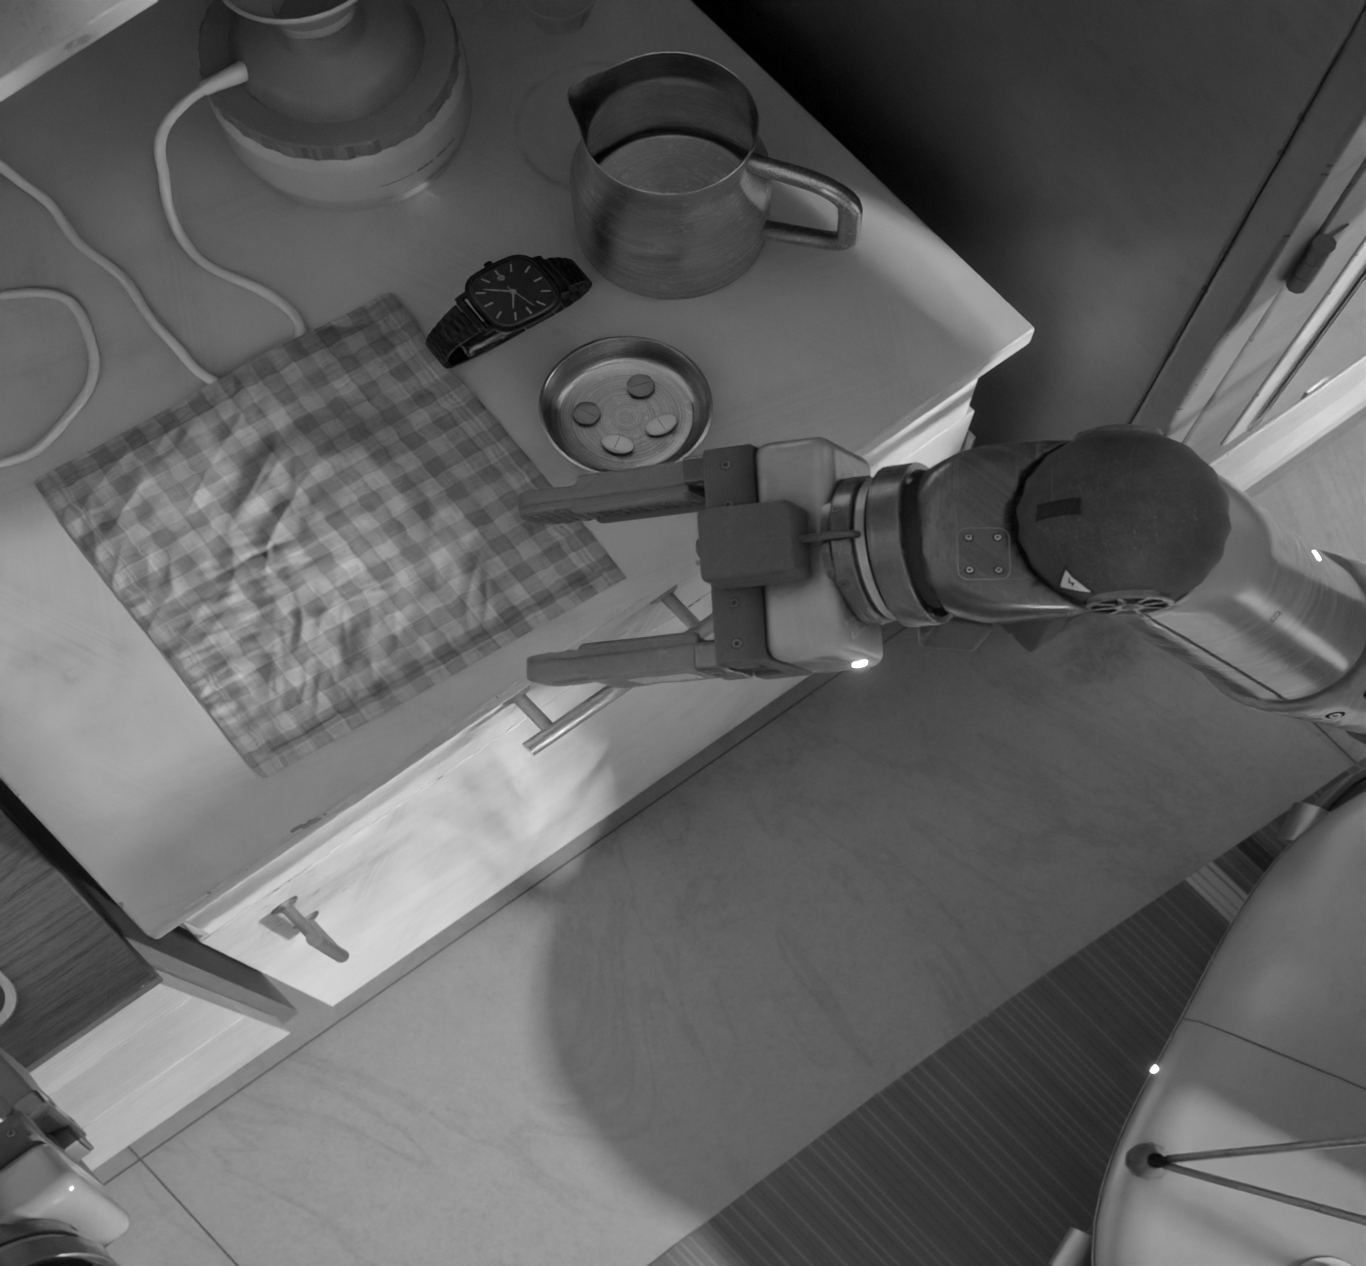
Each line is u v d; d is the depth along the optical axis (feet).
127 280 5.010
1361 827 6.740
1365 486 7.840
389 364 4.987
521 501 3.959
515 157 5.072
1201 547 3.593
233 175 5.069
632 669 3.848
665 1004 7.554
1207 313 4.658
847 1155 7.456
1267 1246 6.528
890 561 3.674
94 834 4.820
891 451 5.450
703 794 7.672
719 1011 7.549
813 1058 7.521
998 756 7.688
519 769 5.966
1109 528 3.565
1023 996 7.547
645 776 7.255
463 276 5.025
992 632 7.761
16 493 4.947
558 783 6.461
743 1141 7.476
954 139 4.980
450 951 7.588
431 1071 7.521
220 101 4.741
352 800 4.859
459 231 5.043
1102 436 3.637
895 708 7.718
